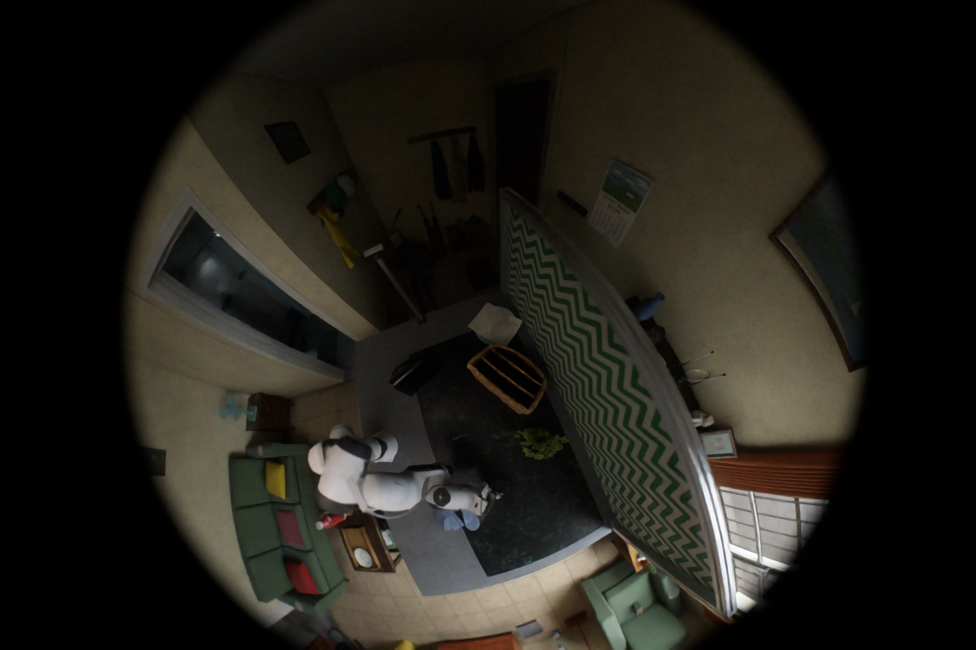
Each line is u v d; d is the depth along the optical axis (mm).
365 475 305
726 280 318
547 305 731
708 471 160
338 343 1974
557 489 673
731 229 249
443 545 529
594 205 772
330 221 745
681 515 201
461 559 491
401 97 840
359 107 750
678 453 217
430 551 505
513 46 445
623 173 527
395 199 1751
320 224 715
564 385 819
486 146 1582
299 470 974
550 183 1023
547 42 307
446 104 1046
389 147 1219
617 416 467
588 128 541
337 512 206
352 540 657
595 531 532
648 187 460
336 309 902
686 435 207
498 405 894
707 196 278
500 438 814
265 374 954
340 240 837
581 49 249
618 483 507
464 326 1119
